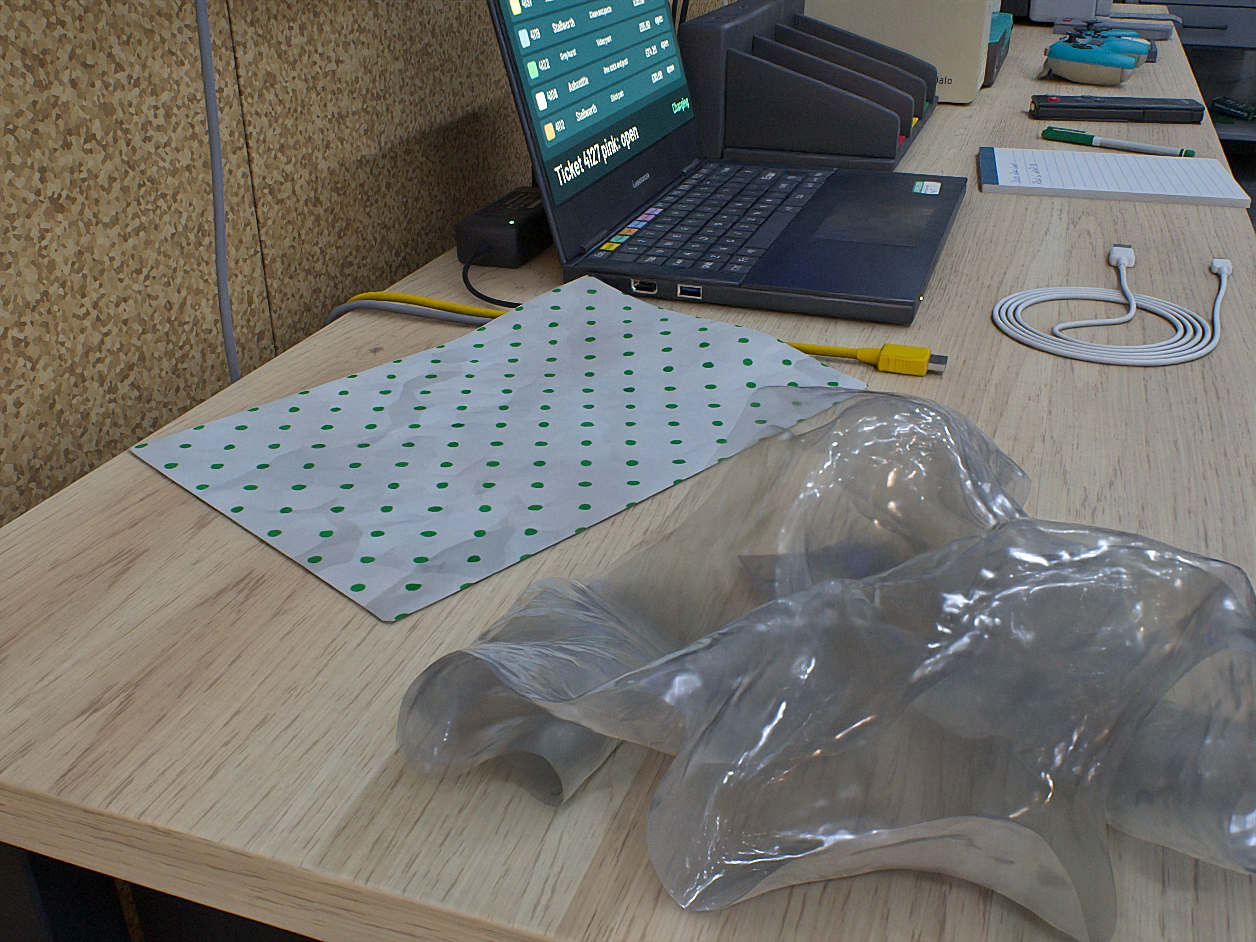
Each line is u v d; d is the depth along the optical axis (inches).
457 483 21.82
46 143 22.59
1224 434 23.57
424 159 36.26
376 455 22.85
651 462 22.52
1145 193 39.01
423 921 13.36
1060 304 30.32
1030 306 30.19
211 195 27.32
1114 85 58.49
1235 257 33.79
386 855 13.82
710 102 43.13
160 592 18.76
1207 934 12.70
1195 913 12.95
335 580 18.92
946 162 44.05
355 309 30.27
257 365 29.93
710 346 26.75
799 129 42.74
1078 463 22.50
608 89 34.41
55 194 22.99
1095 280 32.00
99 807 14.55
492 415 24.42
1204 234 35.81
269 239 29.62
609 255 31.88
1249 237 35.53
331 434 23.70
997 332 28.58
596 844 13.96
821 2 53.78
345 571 19.15
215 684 16.68
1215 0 154.59
